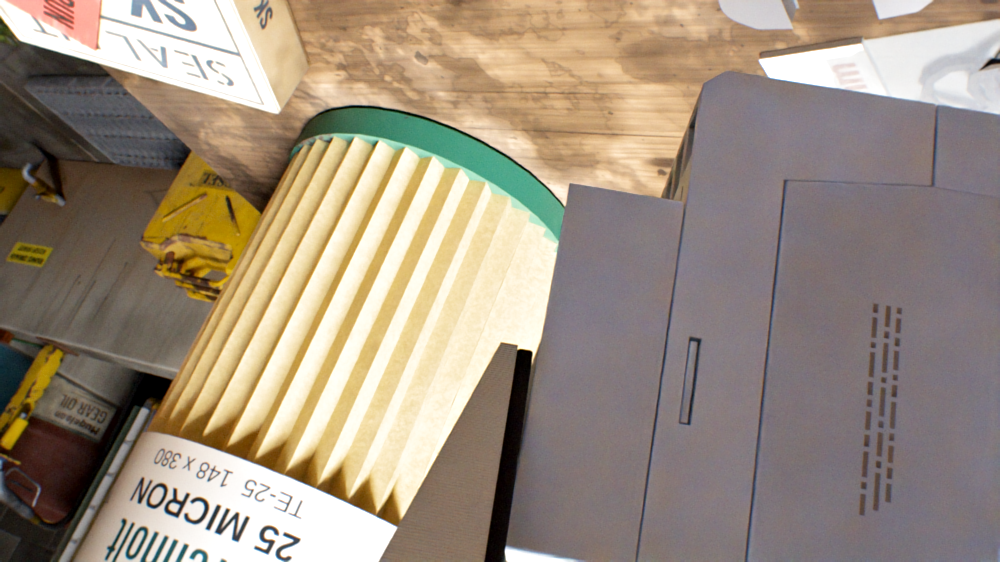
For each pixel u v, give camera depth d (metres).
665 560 0.107
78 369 3.431
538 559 0.126
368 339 0.378
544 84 0.357
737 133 0.124
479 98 0.382
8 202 3.446
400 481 0.371
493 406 0.110
